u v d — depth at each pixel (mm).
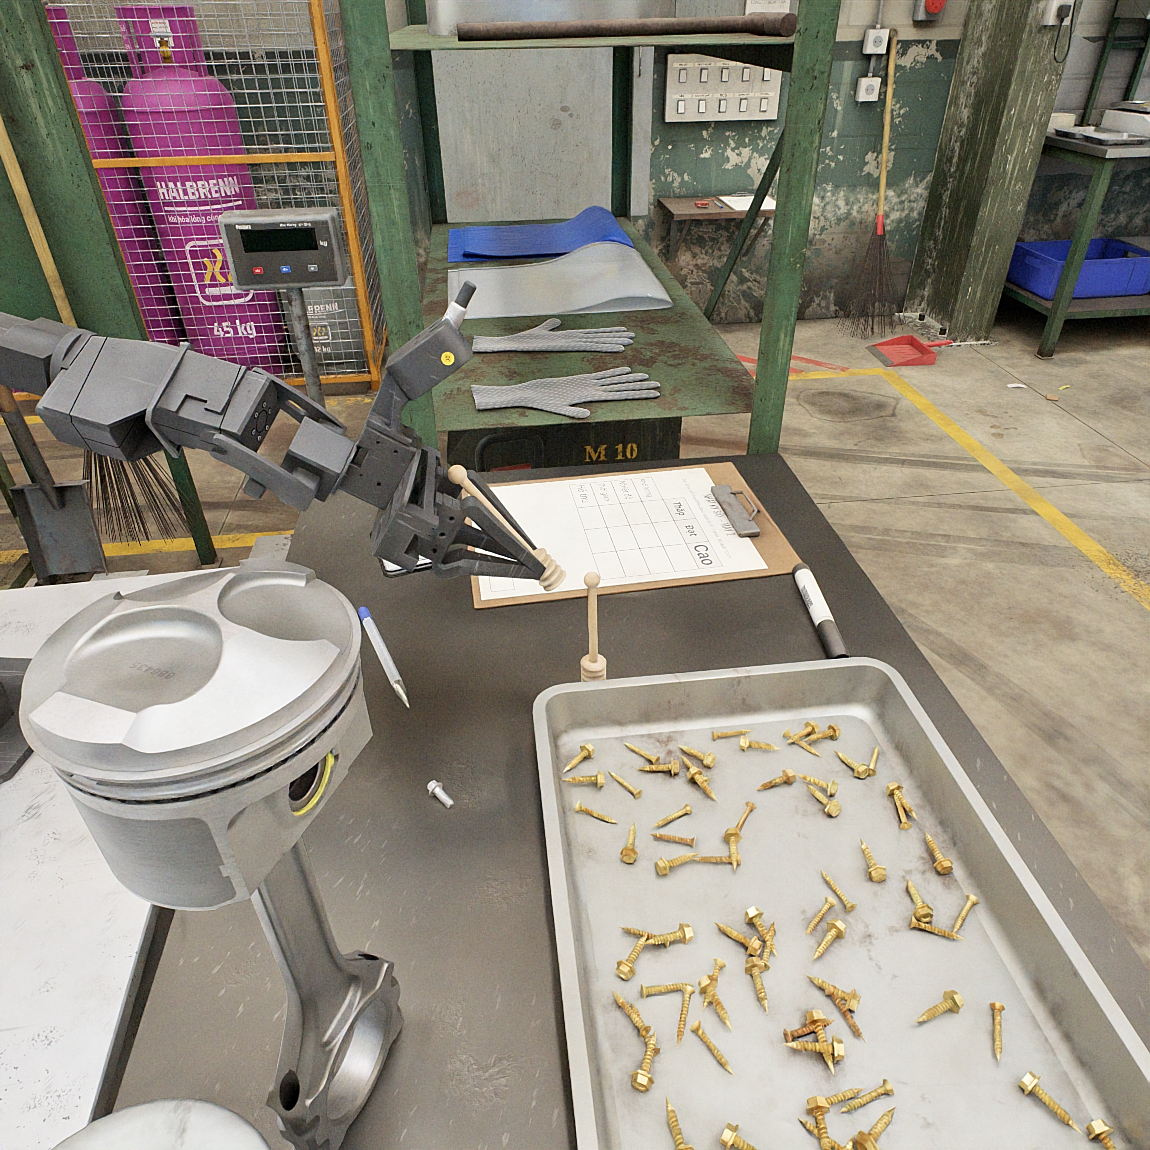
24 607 909
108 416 465
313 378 2017
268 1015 446
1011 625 2046
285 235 1803
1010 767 1669
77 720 216
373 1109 408
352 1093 402
